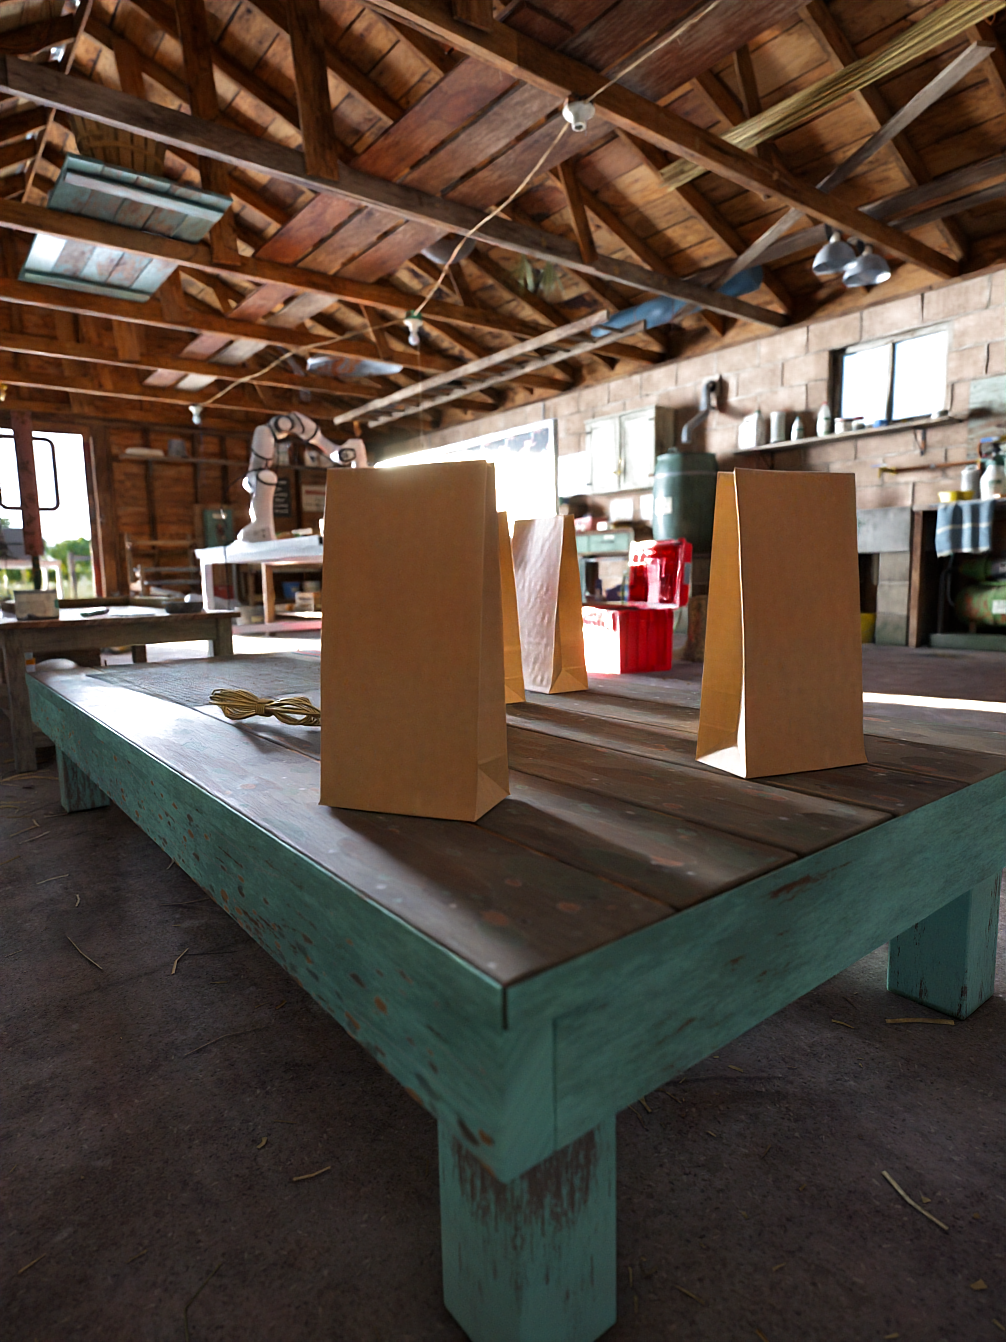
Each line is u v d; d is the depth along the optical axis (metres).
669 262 5.887
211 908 1.236
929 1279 0.568
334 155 3.581
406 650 0.652
